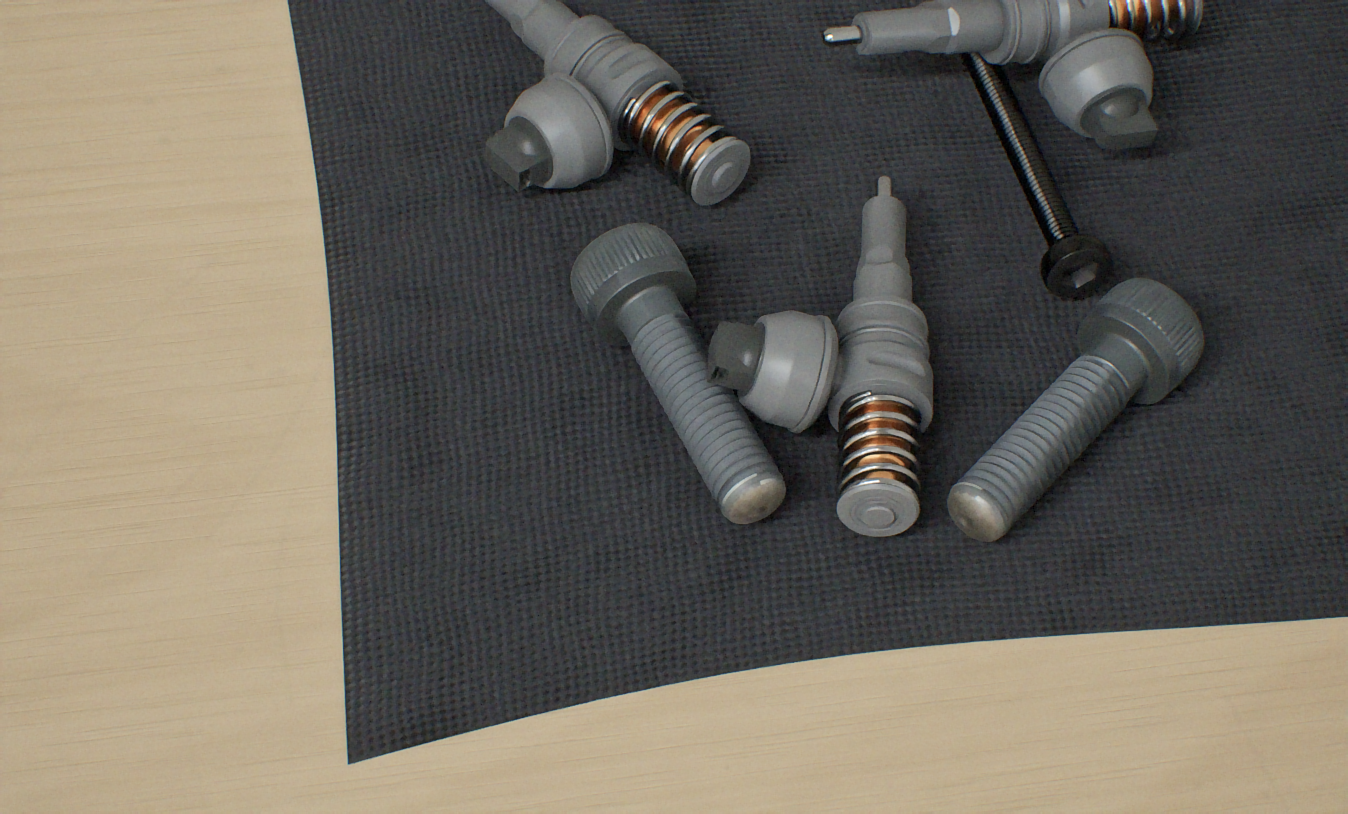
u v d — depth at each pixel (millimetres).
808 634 426
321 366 449
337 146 470
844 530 435
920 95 480
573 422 444
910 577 432
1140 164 474
